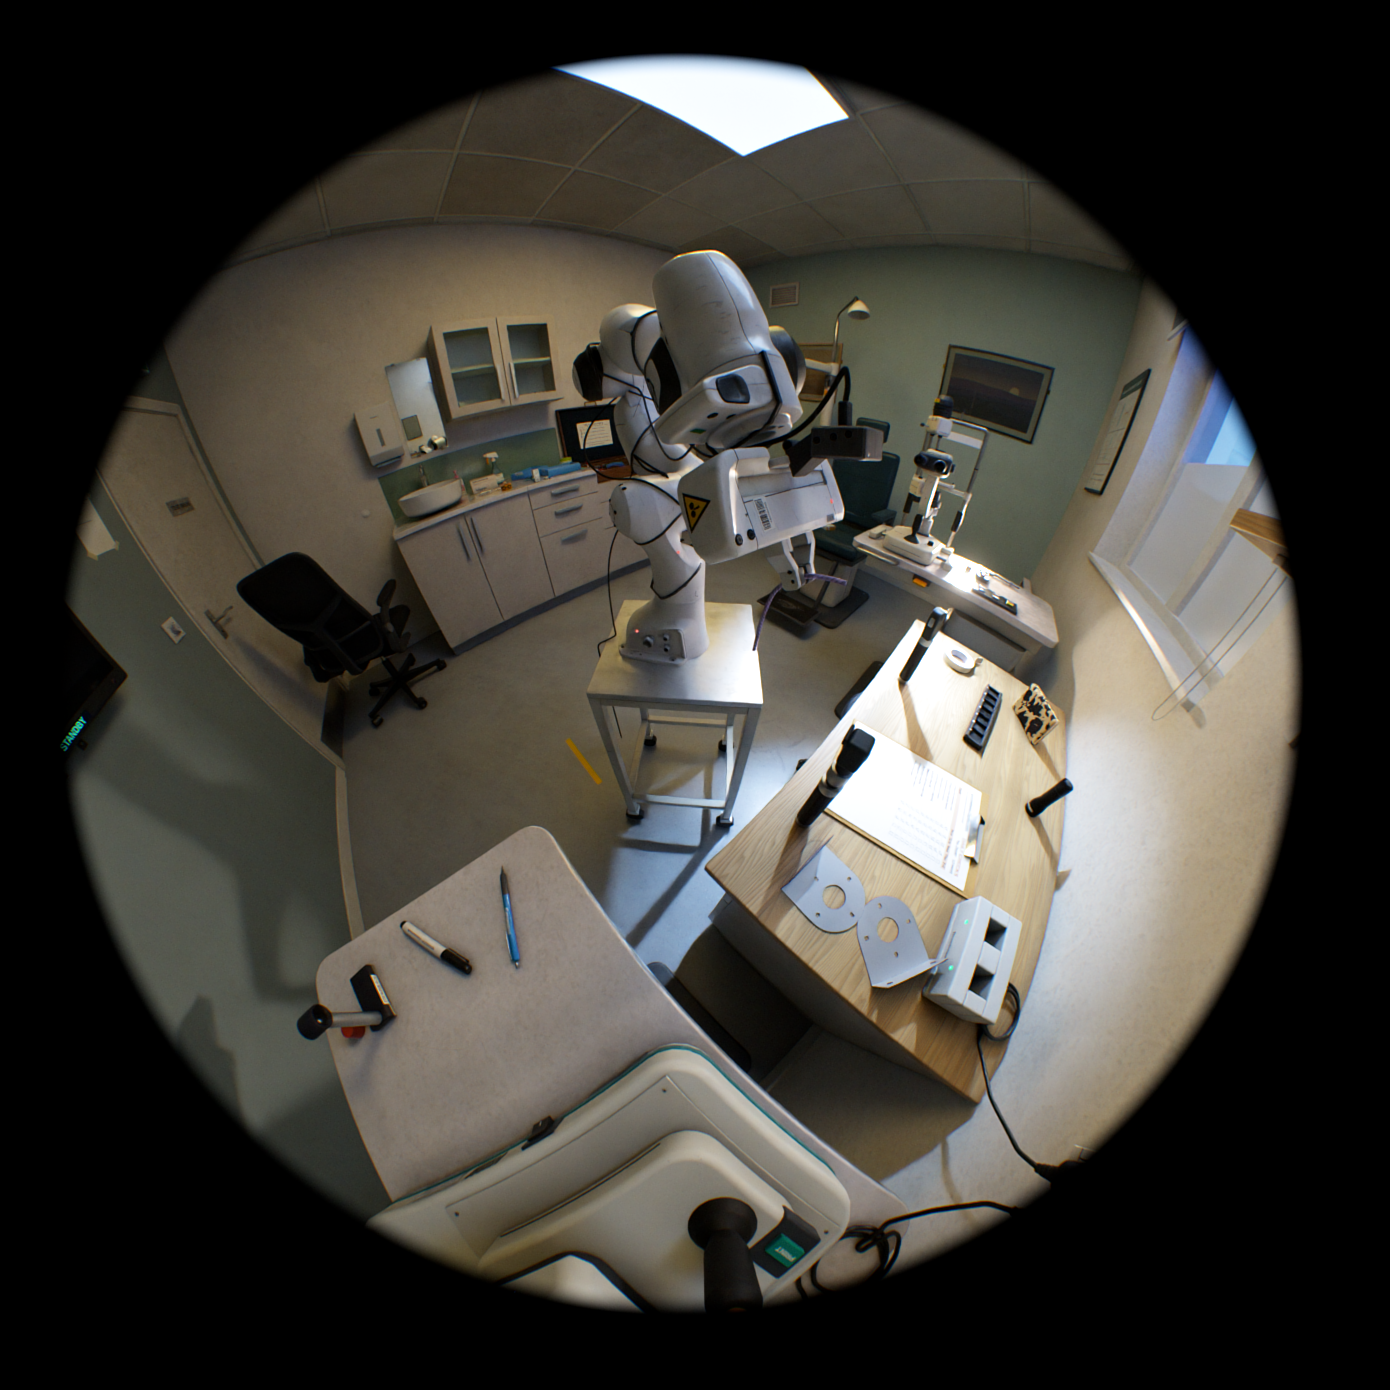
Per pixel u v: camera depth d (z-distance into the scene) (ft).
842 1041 1.680
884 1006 0.886
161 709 1.048
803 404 7.327
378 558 5.315
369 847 3.379
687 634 2.271
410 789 4.117
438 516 4.533
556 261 3.758
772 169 1.755
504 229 2.737
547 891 1.208
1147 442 1.172
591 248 3.871
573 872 1.276
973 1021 0.696
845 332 5.250
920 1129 0.566
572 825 3.888
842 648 6.266
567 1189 0.305
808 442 0.641
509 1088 0.630
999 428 4.185
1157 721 0.816
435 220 1.915
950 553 3.531
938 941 1.030
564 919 1.128
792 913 1.231
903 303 3.902
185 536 1.523
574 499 6.228
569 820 3.936
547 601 7.413
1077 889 0.893
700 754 4.638
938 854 1.312
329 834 3.034
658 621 2.253
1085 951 0.619
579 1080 0.689
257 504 2.926
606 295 4.873
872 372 5.500
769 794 4.154
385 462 4.289
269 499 3.068
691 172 1.964
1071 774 1.479
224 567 2.342
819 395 6.832
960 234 1.934
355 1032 0.599
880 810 1.528
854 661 5.982
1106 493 2.157
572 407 6.352
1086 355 1.985
